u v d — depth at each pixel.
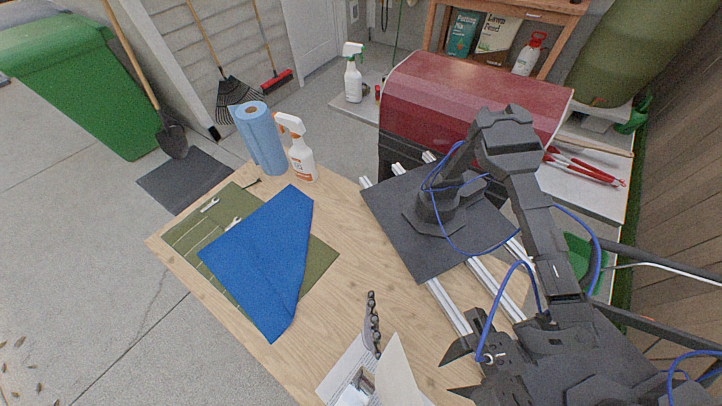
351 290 0.729
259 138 0.846
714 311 1.017
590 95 2.127
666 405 0.489
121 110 2.058
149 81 2.371
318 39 3.026
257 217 0.886
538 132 0.777
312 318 0.688
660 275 1.340
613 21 1.830
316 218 0.878
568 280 0.313
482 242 0.762
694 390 0.500
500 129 0.423
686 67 2.214
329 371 0.616
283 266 0.771
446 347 0.637
